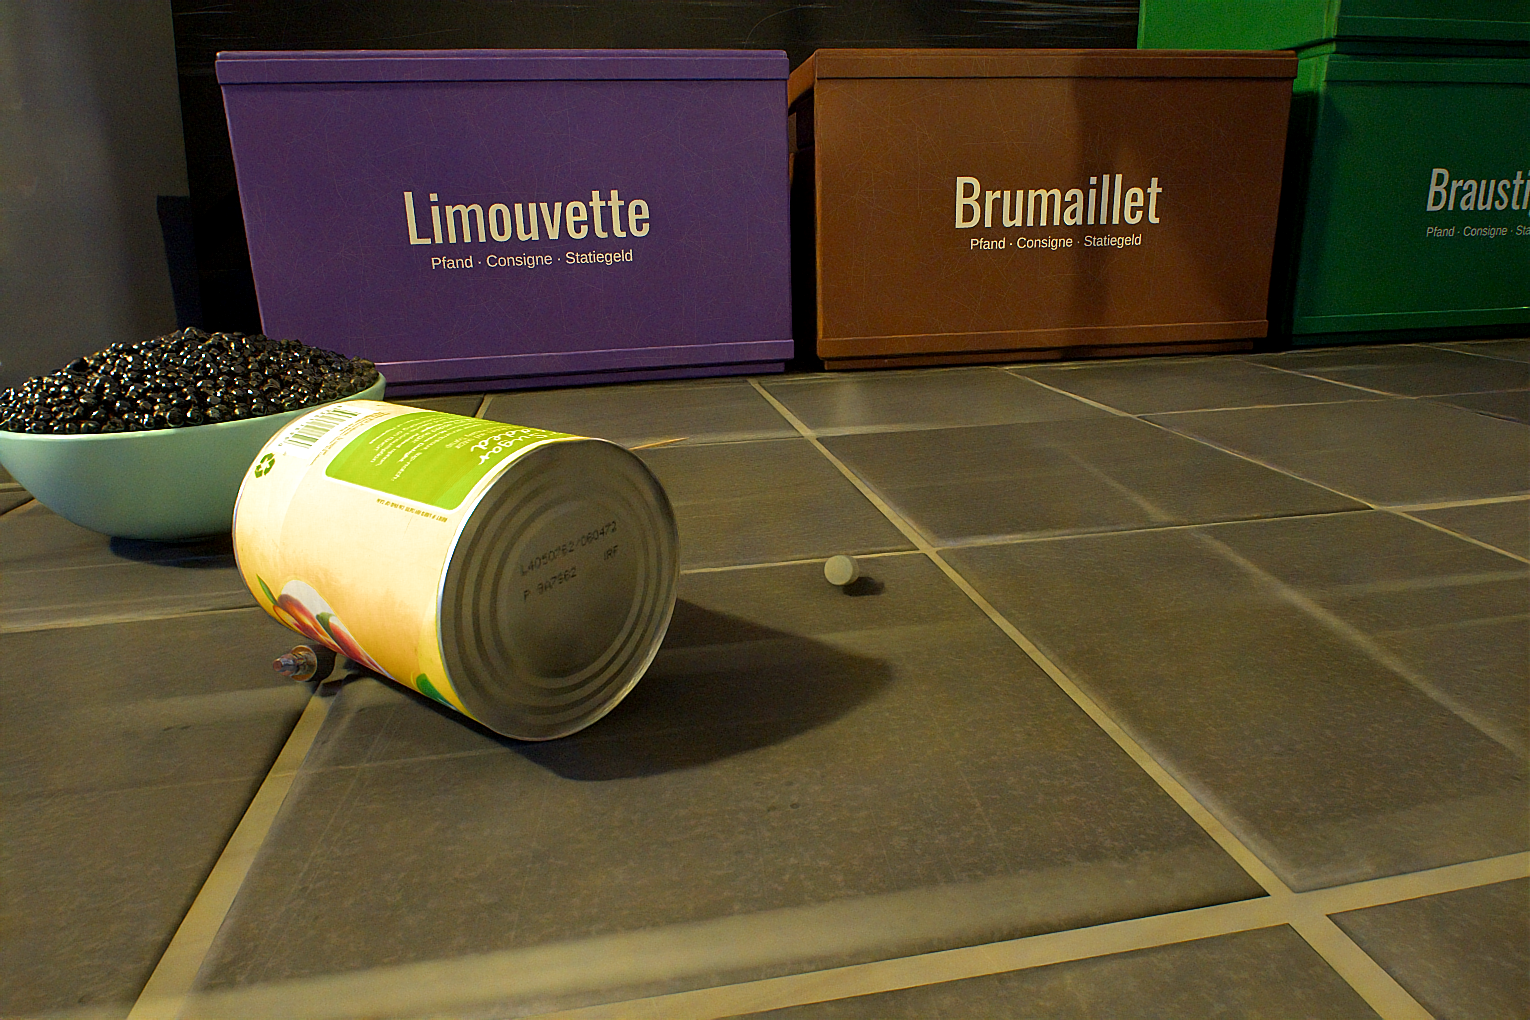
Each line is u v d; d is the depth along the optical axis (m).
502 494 0.214
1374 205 0.825
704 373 0.775
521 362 0.735
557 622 0.233
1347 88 0.790
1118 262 0.792
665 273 0.740
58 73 0.670
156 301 0.793
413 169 0.681
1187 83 0.756
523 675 0.227
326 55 0.649
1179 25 0.963
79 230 0.704
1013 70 0.733
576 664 0.240
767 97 0.718
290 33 0.921
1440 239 0.846
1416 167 0.822
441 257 0.702
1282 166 0.788
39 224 0.692
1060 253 0.782
